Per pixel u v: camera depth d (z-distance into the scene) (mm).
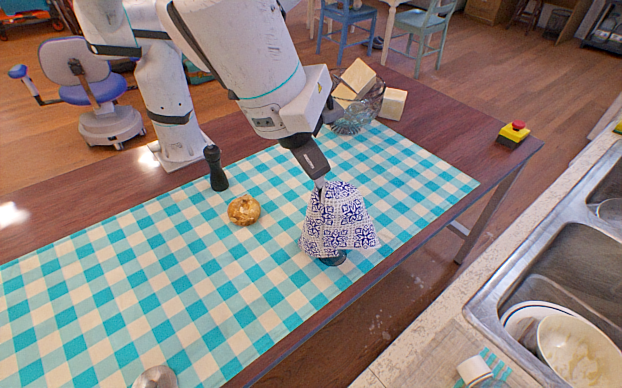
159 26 759
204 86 2950
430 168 1029
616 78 3322
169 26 404
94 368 599
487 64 3470
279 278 740
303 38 3833
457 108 1295
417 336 522
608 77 3333
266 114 407
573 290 783
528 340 706
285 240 816
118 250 780
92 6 661
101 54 745
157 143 995
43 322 655
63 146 2285
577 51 3801
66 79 1831
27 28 3797
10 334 637
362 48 3674
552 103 2920
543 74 3338
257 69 359
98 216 853
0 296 691
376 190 951
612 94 3075
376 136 1142
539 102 2926
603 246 697
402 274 1645
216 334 649
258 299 703
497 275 601
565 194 765
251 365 612
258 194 926
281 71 374
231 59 347
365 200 922
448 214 895
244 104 404
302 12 4503
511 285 591
